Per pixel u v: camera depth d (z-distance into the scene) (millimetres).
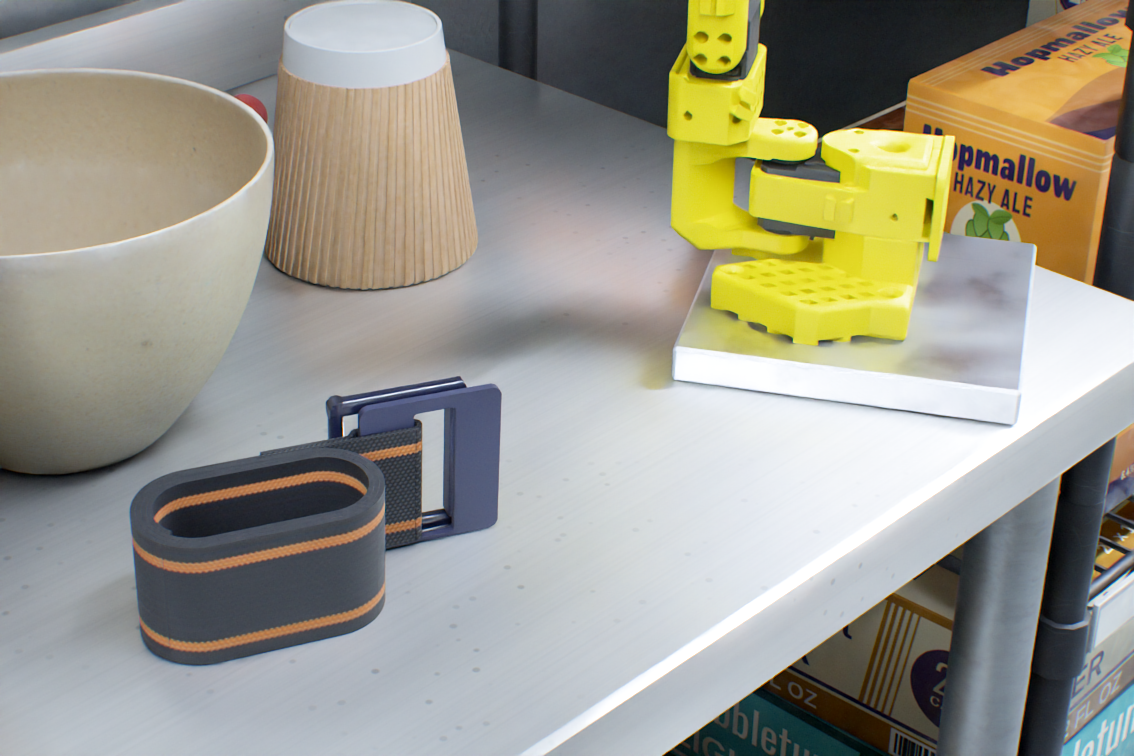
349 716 679
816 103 1657
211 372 808
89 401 755
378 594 722
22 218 872
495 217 1019
